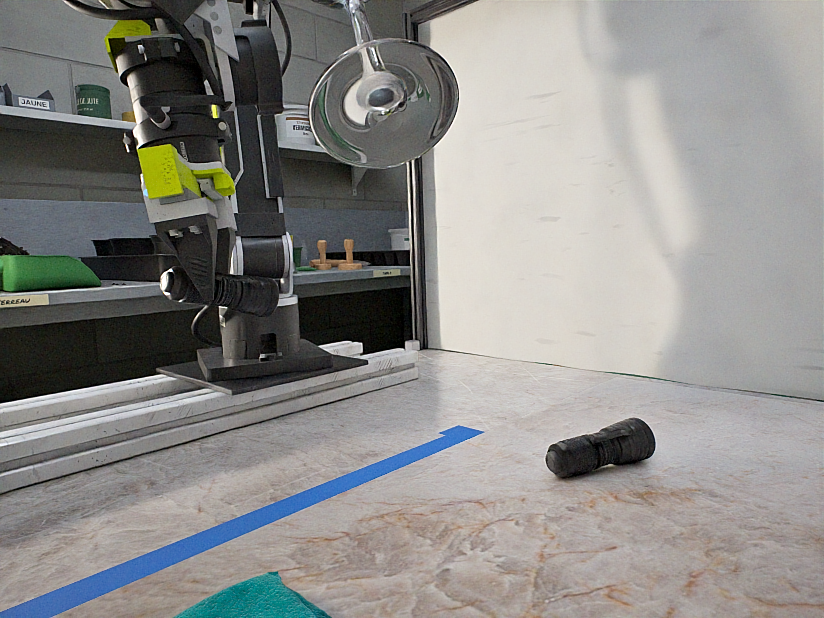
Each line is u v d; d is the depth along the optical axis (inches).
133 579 13.17
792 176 25.38
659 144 29.15
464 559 13.42
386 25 112.55
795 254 25.58
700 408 24.61
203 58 17.14
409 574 12.89
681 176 28.45
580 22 31.19
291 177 98.71
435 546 14.04
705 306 28.10
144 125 17.09
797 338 25.85
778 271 26.08
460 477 18.12
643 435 18.45
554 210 33.50
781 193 25.72
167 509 16.70
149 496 17.64
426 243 40.78
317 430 23.43
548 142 33.36
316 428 23.70
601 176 31.21
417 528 14.96
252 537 14.80
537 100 33.57
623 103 30.21
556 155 33.06
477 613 11.47
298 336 28.00
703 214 27.80
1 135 69.64
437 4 36.82
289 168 98.35
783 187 25.65
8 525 16.12
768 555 13.25
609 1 30.09
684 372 29.13
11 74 70.09
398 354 30.80
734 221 27.00
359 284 72.83
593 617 11.24
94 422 20.13
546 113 33.27
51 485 18.80
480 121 36.43
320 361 26.56
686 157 28.19
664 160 29.03
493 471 18.51
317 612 11.37
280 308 26.68
